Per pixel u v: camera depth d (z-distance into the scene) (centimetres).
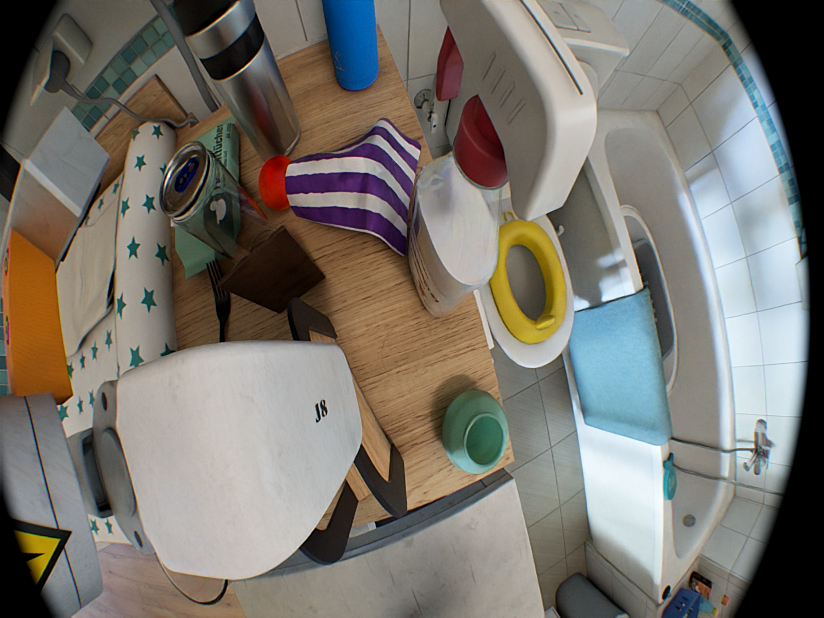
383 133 27.6
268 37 31.4
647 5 30.0
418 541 26.1
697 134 55.2
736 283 51.0
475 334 29.0
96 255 28.0
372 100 33.3
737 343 52.6
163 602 96.6
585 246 82.0
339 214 28.3
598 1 32.9
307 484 6.3
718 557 37.0
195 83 31.1
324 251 30.5
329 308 29.6
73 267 26.3
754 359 43.4
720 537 41.8
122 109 23.1
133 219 24.4
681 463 78.5
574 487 107.4
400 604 24.9
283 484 5.6
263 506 5.1
